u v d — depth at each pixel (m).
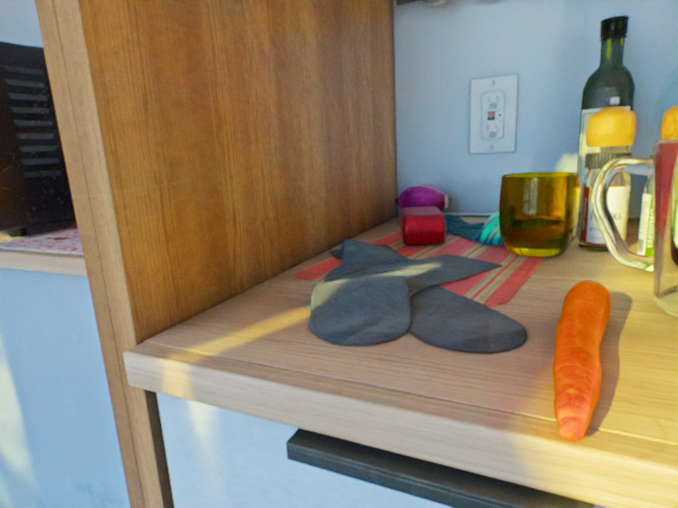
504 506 0.204
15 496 0.886
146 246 0.328
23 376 0.770
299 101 0.504
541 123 0.696
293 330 0.331
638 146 0.650
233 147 0.408
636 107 0.641
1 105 0.734
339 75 0.587
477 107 0.725
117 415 0.354
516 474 0.207
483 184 0.753
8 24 1.163
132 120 0.312
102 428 0.704
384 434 0.233
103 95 0.292
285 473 0.290
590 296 0.294
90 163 0.302
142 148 0.320
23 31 1.145
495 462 0.210
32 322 0.721
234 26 0.401
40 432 0.789
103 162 0.296
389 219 0.788
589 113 0.603
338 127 0.593
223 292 0.406
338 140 0.595
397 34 0.757
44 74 0.791
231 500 0.319
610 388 0.235
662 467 0.180
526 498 0.205
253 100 0.430
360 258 0.489
